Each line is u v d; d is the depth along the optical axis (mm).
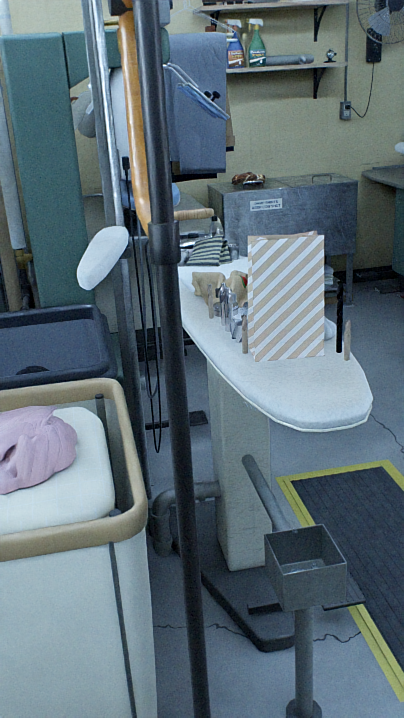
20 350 2325
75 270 2532
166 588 2081
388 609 1939
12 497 1285
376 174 4405
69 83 2306
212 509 2362
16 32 3927
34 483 1310
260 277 1290
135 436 2551
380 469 2615
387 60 4390
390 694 1681
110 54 2294
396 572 2078
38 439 1339
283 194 4072
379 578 2058
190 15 4070
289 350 1340
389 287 4313
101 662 1270
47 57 2251
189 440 1105
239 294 1672
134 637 1269
